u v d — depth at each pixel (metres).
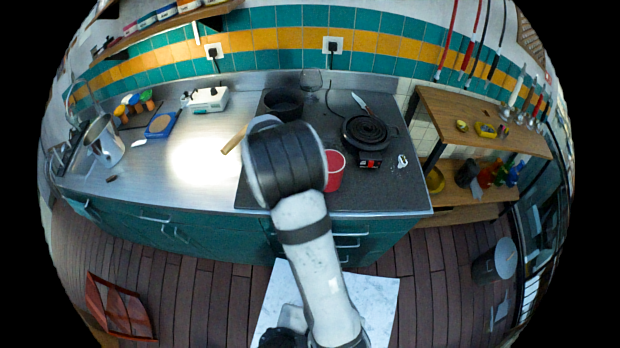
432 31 0.680
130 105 0.894
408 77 0.894
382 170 0.700
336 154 0.614
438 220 1.396
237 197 0.644
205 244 1.009
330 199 0.642
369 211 0.625
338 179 0.612
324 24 0.727
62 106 0.805
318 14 0.692
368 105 0.894
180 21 0.510
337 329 0.208
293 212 0.186
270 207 0.191
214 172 0.711
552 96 0.605
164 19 0.530
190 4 0.504
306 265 0.197
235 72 0.904
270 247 0.941
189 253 1.249
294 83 0.947
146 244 1.270
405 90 0.953
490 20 0.515
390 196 0.645
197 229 0.821
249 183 0.185
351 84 0.939
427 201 0.631
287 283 0.600
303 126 0.189
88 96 0.857
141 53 0.746
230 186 0.680
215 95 0.866
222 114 0.883
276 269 0.624
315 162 0.181
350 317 0.217
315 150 0.181
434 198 1.143
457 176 1.180
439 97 0.852
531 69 0.593
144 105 0.959
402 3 0.611
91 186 0.665
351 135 0.708
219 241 0.937
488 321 0.930
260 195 0.180
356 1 0.637
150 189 0.668
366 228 0.709
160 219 0.787
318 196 0.194
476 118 0.786
